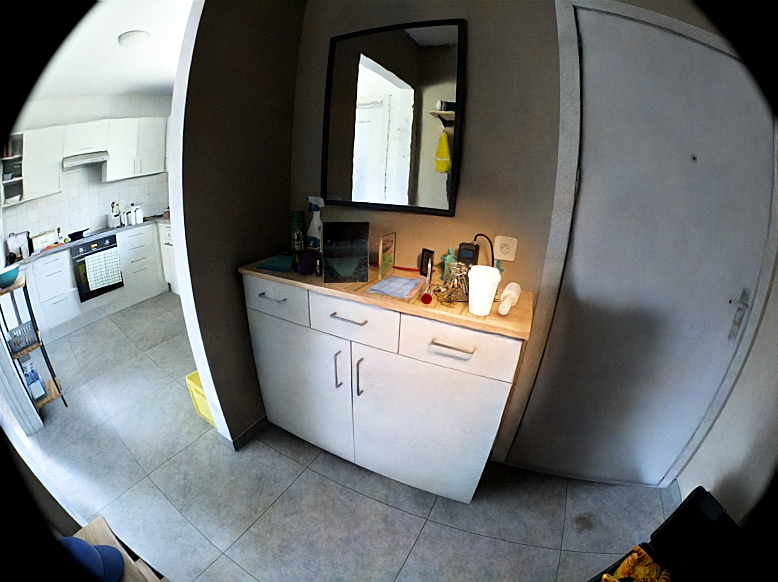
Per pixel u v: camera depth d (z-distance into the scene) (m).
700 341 0.825
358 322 0.976
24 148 1.096
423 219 1.191
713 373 0.812
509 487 1.229
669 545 0.599
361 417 1.156
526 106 0.896
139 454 1.104
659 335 0.912
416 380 0.990
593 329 1.032
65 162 1.586
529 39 0.791
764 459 0.406
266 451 1.361
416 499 1.184
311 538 0.951
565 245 0.985
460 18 0.853
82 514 0.611
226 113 0.948
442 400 0.973
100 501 0.734
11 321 1.168
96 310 2.289
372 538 0.985
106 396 1.401
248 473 1.209
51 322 1.696
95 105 1.859
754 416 0.554
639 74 0.659
